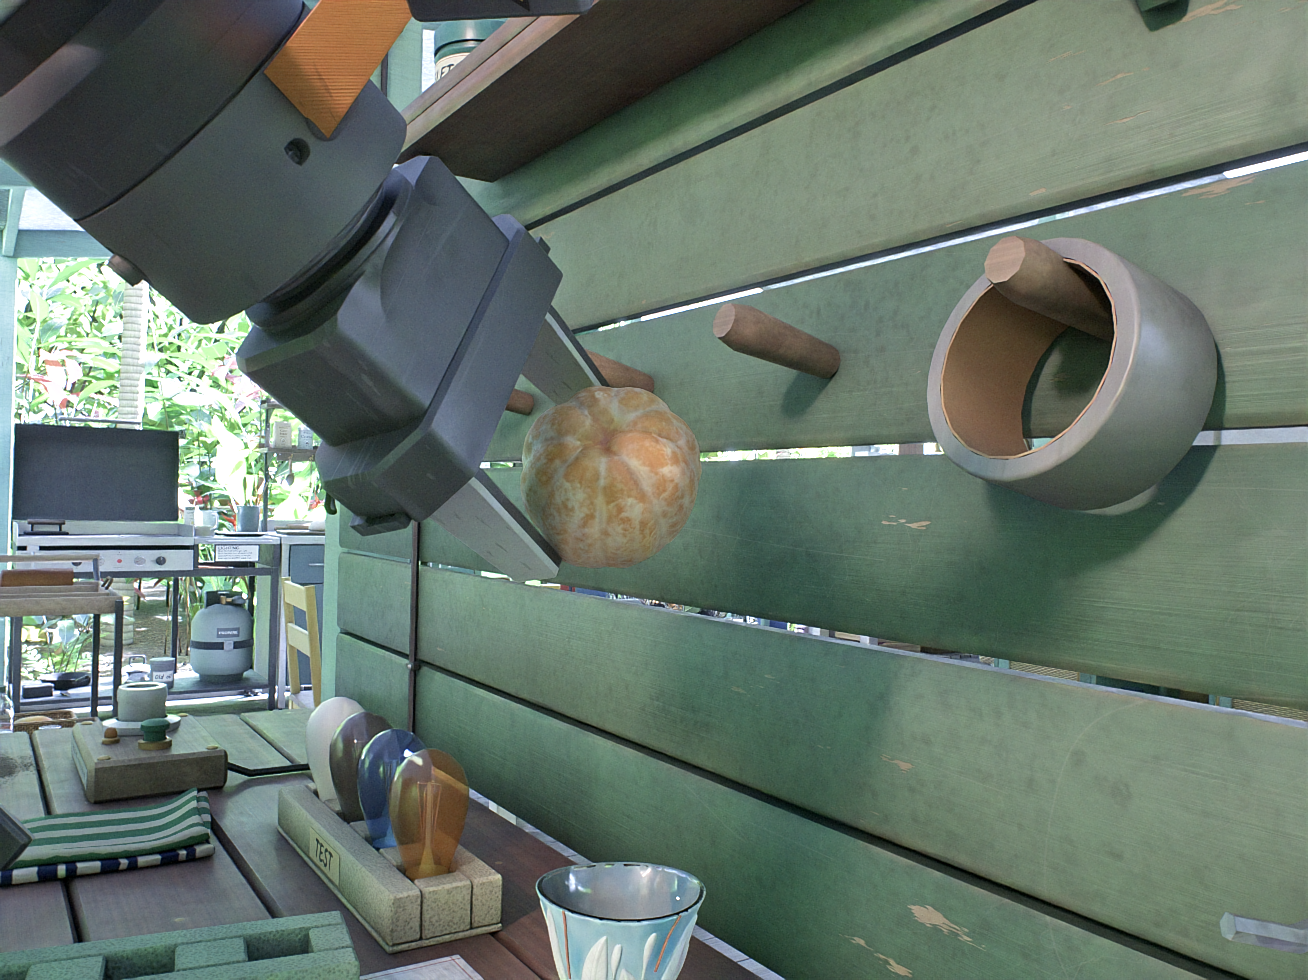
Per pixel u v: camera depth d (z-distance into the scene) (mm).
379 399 313
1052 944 442
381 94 307
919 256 515
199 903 682
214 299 291
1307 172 365
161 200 269
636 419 377
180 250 279
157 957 532
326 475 330
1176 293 386
